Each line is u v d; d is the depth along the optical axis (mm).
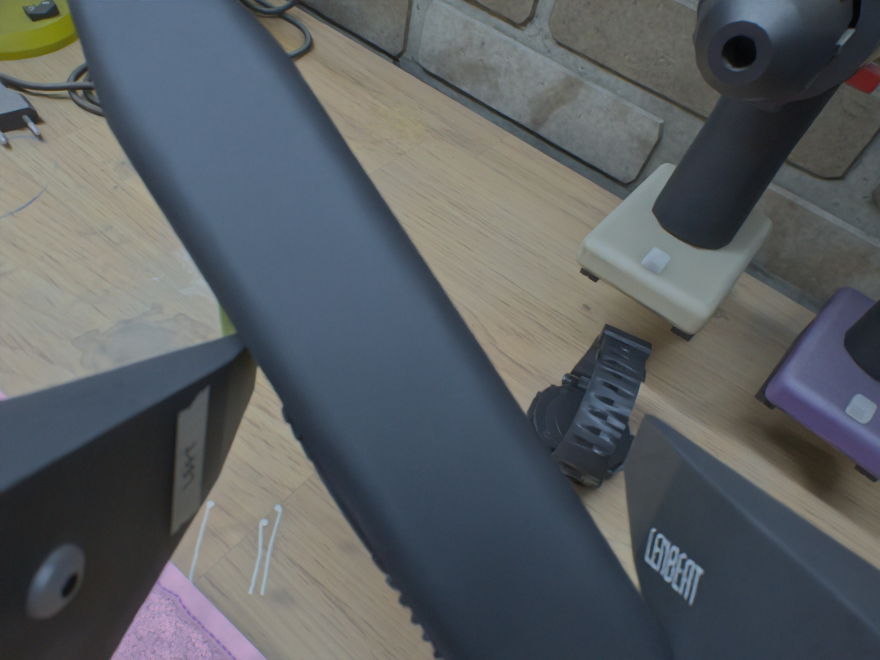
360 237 78
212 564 271
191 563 270
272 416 319
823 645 59
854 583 61
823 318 325
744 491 77
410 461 75
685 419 361
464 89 529
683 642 78
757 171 286
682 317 293
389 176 450
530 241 432
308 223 78
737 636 69
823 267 428
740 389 381
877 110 362
